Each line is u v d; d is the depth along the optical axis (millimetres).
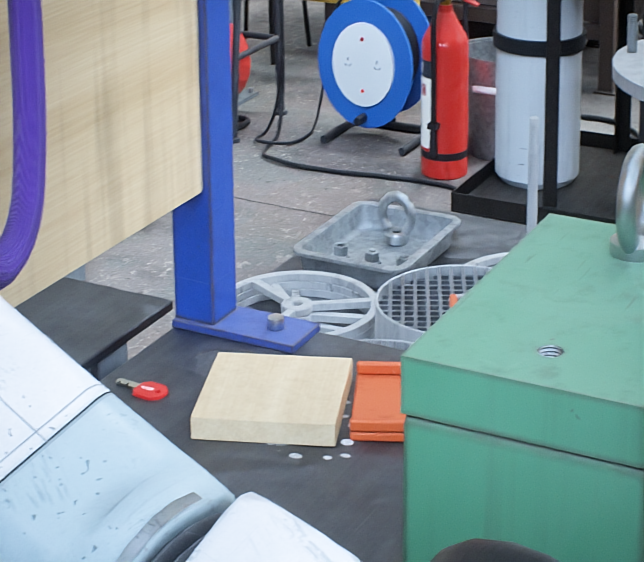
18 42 1041
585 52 5882
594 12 5410
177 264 1415
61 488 431
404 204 2151
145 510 424
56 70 1182
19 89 1049
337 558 406
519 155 4157
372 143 4961
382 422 1228
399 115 5214
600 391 946
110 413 451
